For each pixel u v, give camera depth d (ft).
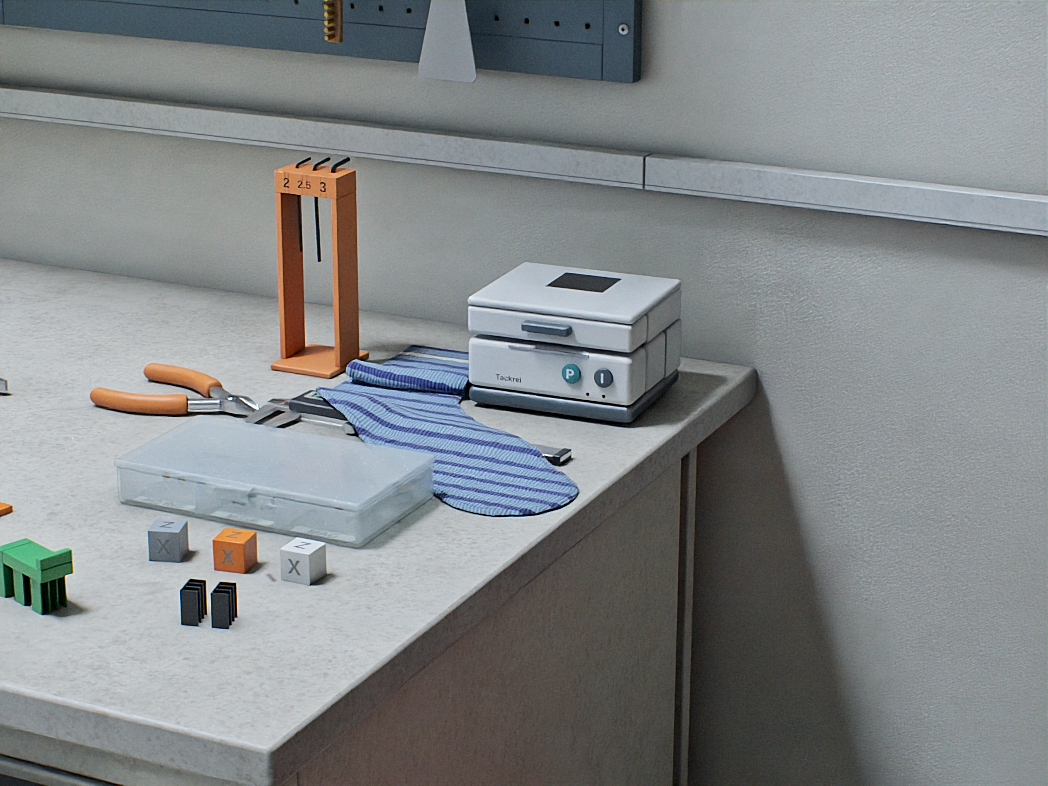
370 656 4.268
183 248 6.540
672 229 5.874
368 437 5.319
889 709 5.994
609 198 5.925
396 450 5.259
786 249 5.756
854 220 5.657
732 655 6.149
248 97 6.305
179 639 4.333
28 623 4.397
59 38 6.520
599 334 5.390
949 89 5.462
